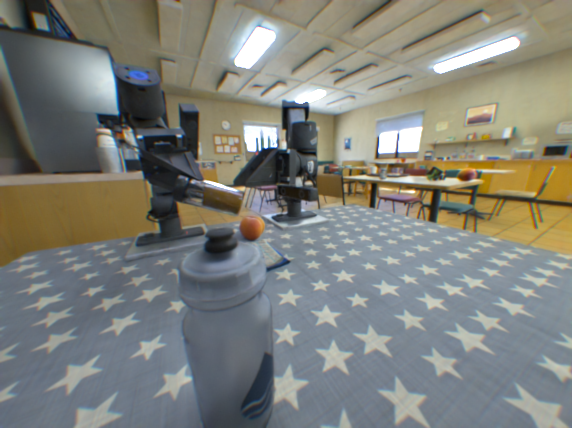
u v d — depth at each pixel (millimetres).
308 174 486
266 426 200
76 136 1296
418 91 6428
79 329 321
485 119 5194
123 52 3879
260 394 173
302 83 5591
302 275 461
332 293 397
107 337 305
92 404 220
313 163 501
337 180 1954
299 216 856
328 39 3567
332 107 7875
